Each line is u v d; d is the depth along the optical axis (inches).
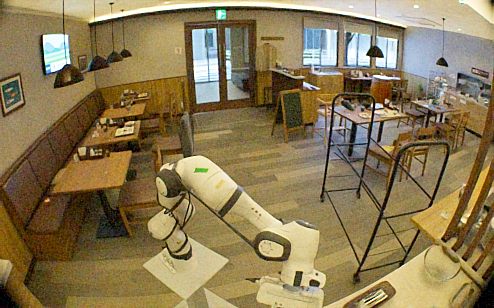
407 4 124.84
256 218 31.10
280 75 209.68
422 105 160.31
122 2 133.94
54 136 104.13
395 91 255.91
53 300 54.18
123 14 181.78
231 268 78.57
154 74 211.38
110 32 184.37
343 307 31.46
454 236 39.53
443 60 145.02
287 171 137.44
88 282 66.04
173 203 38.16
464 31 158.46
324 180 106.92
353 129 141.96
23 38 74.21
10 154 66.89
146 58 203.73
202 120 219.57
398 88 270.75
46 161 90.89
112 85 203.05
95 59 101.69
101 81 198.32
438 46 216.02
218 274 76.07
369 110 144.33
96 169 84.82
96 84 197.74
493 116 27.34
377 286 34.48
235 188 29.75
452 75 206.07
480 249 33.04
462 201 35.09
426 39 231.22
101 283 66.97
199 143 174.83
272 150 161.90
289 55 239.68
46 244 67.64
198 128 201.79
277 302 24.91
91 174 81.32
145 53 201.75
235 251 86.03
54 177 96.08
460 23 127.88
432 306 27.68
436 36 214.47
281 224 29.47
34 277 60.23
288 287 25.51
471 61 174.55
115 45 190.43
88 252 79.44
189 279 44.40
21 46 73.55
